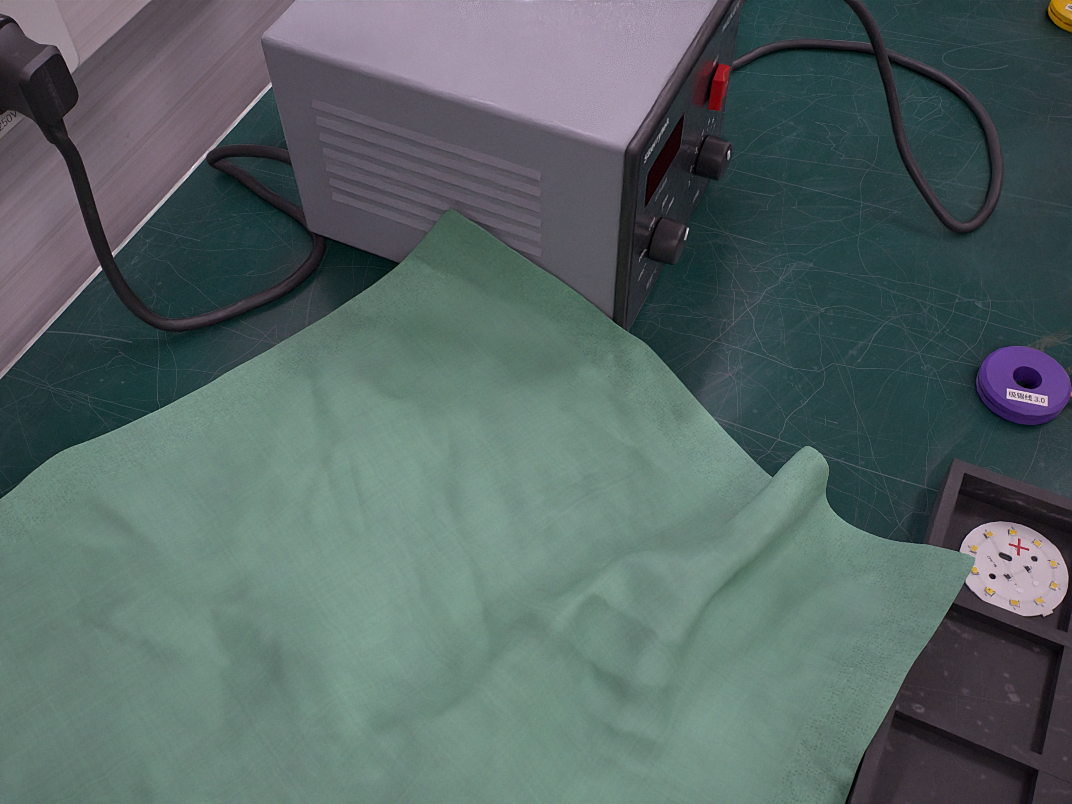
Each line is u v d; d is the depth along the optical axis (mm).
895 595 481
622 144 473
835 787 442
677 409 556
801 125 679
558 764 451
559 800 442
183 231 633
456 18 524
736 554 466
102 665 482
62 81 469
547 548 512
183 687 476
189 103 674
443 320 590
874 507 525
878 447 544
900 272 609
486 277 577
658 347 581
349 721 452
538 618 465
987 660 478
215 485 534
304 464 531
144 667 482
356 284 609
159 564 508
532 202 521
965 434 548
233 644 484
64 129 490
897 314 592
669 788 449
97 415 560
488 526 518
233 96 712
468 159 518
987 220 631
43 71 458
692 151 567
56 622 493
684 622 457
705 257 617
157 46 631
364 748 445
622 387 563
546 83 496
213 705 472
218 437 550
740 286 605
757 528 471
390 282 599
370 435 538
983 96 692
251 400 563
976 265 612
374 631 488
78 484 526
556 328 576
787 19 739
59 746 462
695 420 552
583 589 468
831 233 627
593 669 467
